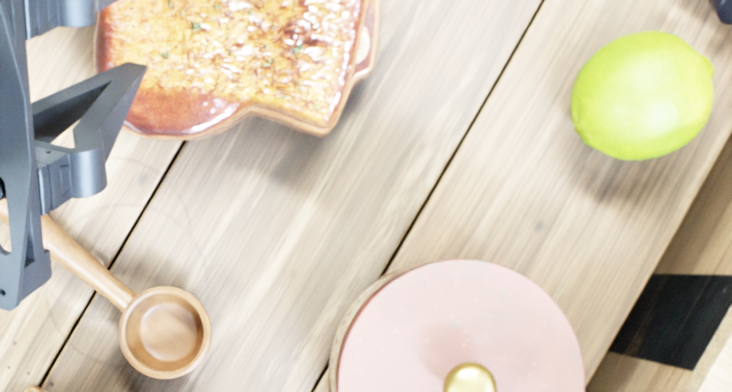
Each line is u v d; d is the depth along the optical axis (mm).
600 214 618
